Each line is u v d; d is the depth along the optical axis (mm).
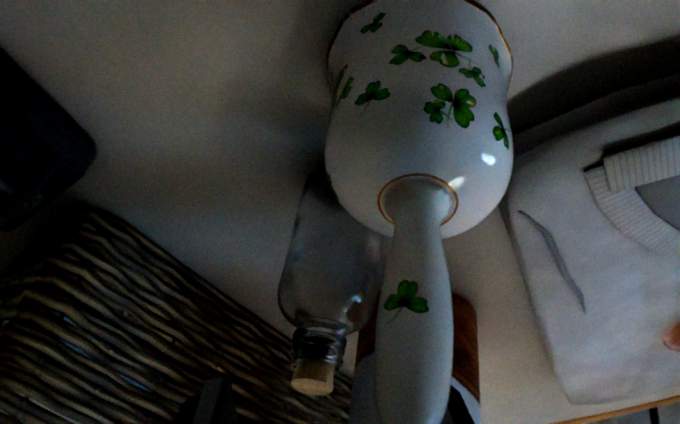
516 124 194
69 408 199
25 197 192
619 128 159
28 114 194
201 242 278
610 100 172
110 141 226
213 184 241
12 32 181
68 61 192
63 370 204
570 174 177
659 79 163
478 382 264
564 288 227
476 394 254
